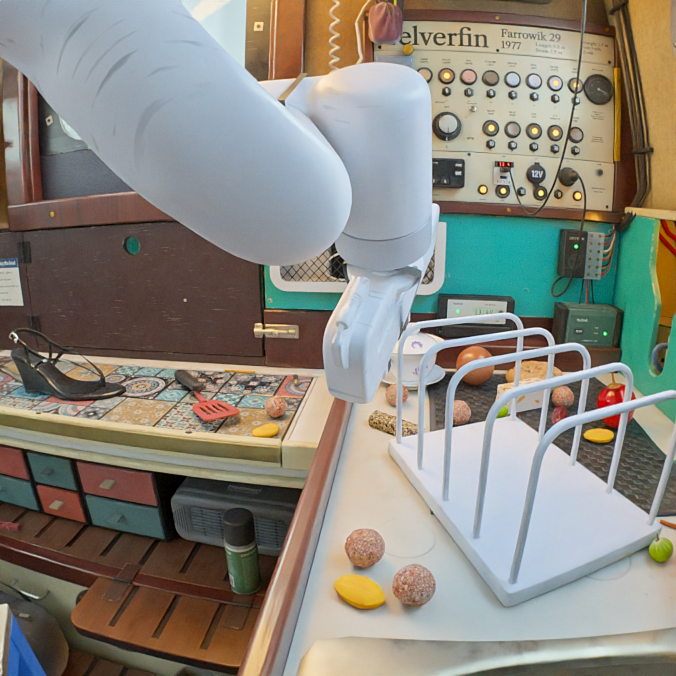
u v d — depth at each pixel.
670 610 0.278
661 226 0.752
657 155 0.635
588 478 0.432
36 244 0.917
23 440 0.695
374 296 0.353
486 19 0.684
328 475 0.447
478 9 0.700
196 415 0.712
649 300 0.662
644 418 0.595
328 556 0.375
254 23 0.787
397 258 0.336
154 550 0.806
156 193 0.199
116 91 0.168
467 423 0.602
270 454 0.606
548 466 0.459
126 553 0.790
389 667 0.265
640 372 0.685
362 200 0.300
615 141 0.711
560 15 0.680
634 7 0.569
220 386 0.826
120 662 0.830
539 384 0.335
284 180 0.210
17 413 0.660
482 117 0.740
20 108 0.839
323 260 0.853
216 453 0.618
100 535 0.831
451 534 0.390
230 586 0.732
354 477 0.493
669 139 0.589
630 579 0.318
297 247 0.241
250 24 0.788
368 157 0.274
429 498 0.432
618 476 0.460
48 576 0.779
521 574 0.320
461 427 0.553
